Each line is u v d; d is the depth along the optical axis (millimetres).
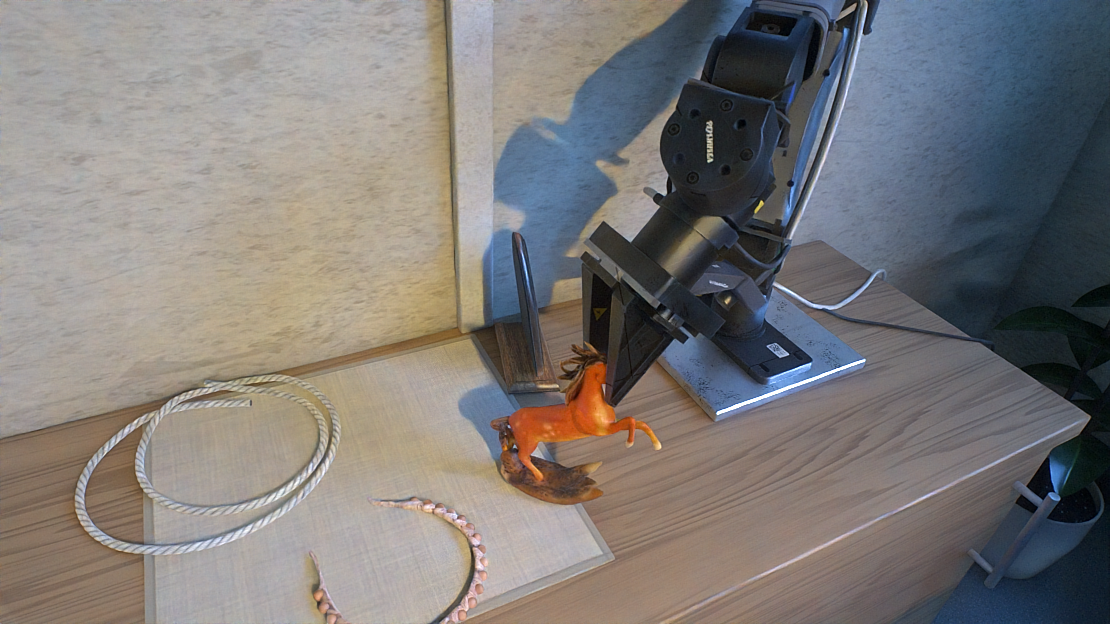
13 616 495
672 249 479
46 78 499
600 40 684
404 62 610
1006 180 1170
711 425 693
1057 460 957
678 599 535
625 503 608
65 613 499
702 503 612
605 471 637
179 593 514
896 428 702
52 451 622
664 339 518
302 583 526
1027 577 1154
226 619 499
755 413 710
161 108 544
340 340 743
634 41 701
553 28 655
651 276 464
